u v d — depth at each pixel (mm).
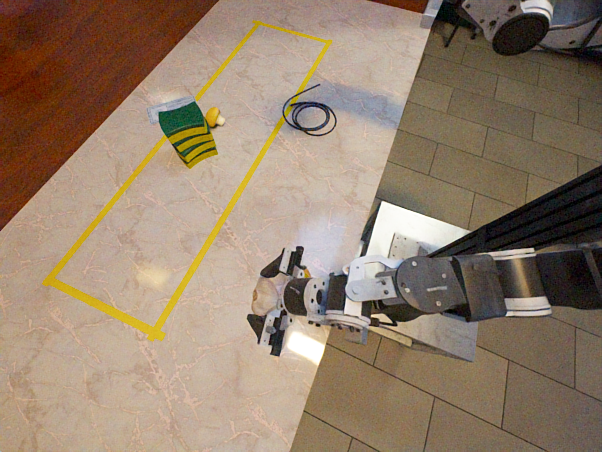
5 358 426
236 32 779
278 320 360
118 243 508
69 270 486
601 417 1072
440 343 745
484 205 1466
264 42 762
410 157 1593
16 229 517
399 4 831
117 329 446
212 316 456
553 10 312
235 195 554
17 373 418
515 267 288
